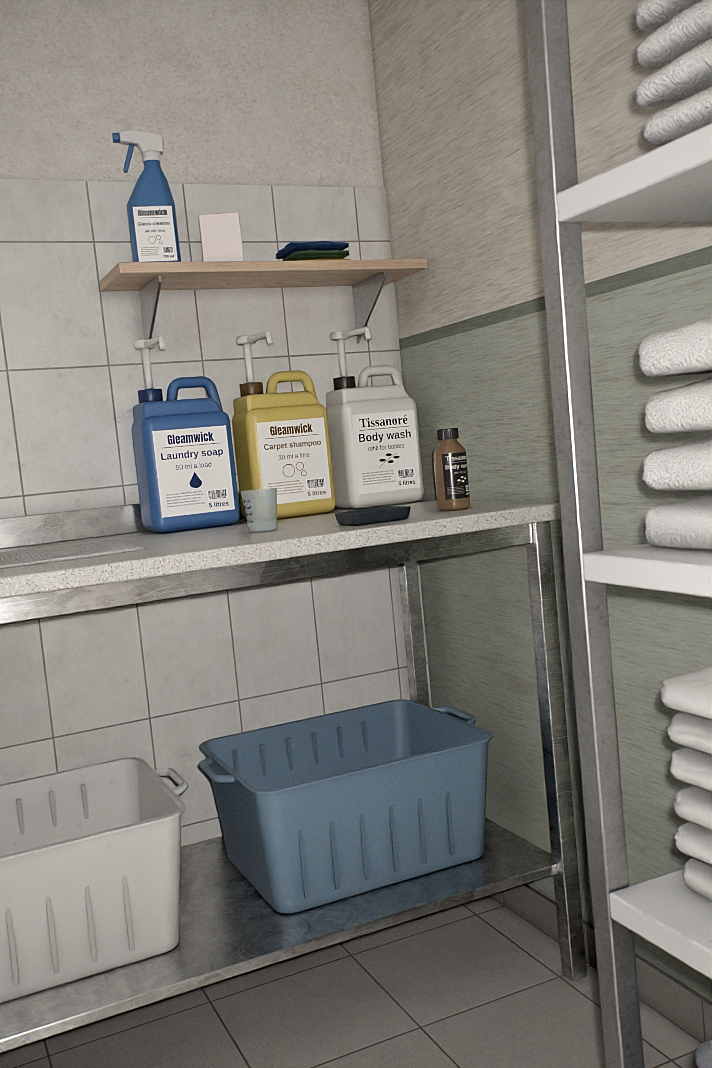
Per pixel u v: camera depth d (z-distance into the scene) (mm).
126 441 2116
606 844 1125
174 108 2136
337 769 2203
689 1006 1711
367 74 2314
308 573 1662
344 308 2307
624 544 1720
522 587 2021
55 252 2041
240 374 2212
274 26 2218
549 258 1080
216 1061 1769
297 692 2301
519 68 1826
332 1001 1919
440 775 1892
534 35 1059
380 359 2350
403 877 1888
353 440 2153
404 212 2269
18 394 2023
